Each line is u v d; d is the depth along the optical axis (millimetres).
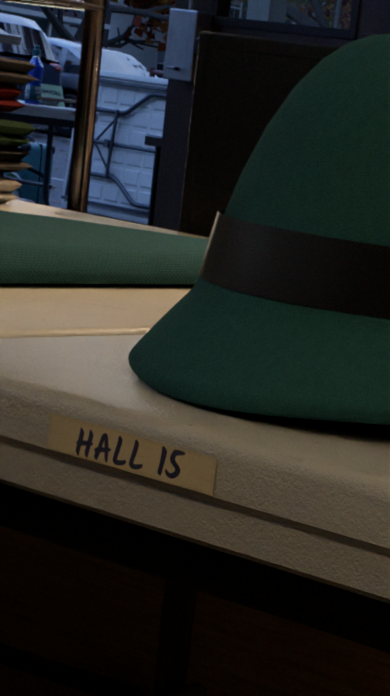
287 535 648
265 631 1669
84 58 2124
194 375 713
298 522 641
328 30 4657
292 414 685
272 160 728
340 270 698
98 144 9535
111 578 1768
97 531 762
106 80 9424
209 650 1711
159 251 1130
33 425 707
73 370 757
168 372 725
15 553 1838
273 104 1614
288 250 707
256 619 1673
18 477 721
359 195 700
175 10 4933
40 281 1032
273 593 714
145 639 1755
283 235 709
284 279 707
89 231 1353
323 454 650
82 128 2144
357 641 695
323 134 712
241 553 663
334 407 684
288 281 706
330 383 688
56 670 1399
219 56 1639
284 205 715
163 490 678
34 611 1835
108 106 9488
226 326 719
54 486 710
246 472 650
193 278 1141
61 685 1702
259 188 728
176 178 5093
